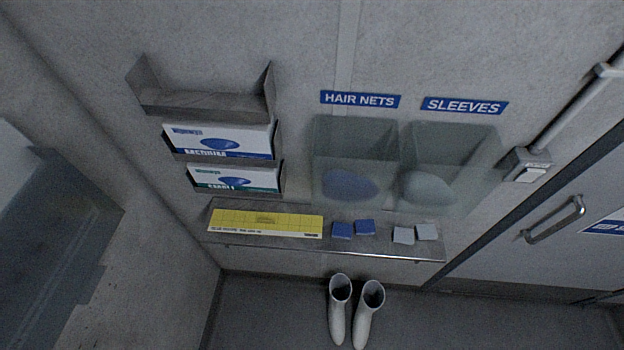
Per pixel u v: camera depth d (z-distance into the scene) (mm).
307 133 710
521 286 1562
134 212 914
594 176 760
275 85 599
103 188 780
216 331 1652
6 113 534
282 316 1703
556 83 542
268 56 546
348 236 906
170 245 1147
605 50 484
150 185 987
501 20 459
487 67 527
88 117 714
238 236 927
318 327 1672
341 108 633
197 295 1439
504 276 1458
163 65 582
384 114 640
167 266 1136
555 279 1432
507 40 484
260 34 511
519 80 543
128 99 667
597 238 1042
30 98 574
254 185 789
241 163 696
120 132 767
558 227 885
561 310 1741
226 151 675
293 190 937
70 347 713
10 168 481
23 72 558
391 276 1600
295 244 913
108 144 786
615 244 1069
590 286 1474
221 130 616
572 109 565
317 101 625
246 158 678
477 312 1729
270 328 1666
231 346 1611
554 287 1530
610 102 566
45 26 533
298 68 562
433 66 534
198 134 633
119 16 506
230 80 599
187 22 504
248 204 996
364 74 560
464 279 1545
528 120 620
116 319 869
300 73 571
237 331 1655
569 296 1639
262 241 918
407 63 534
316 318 1699
